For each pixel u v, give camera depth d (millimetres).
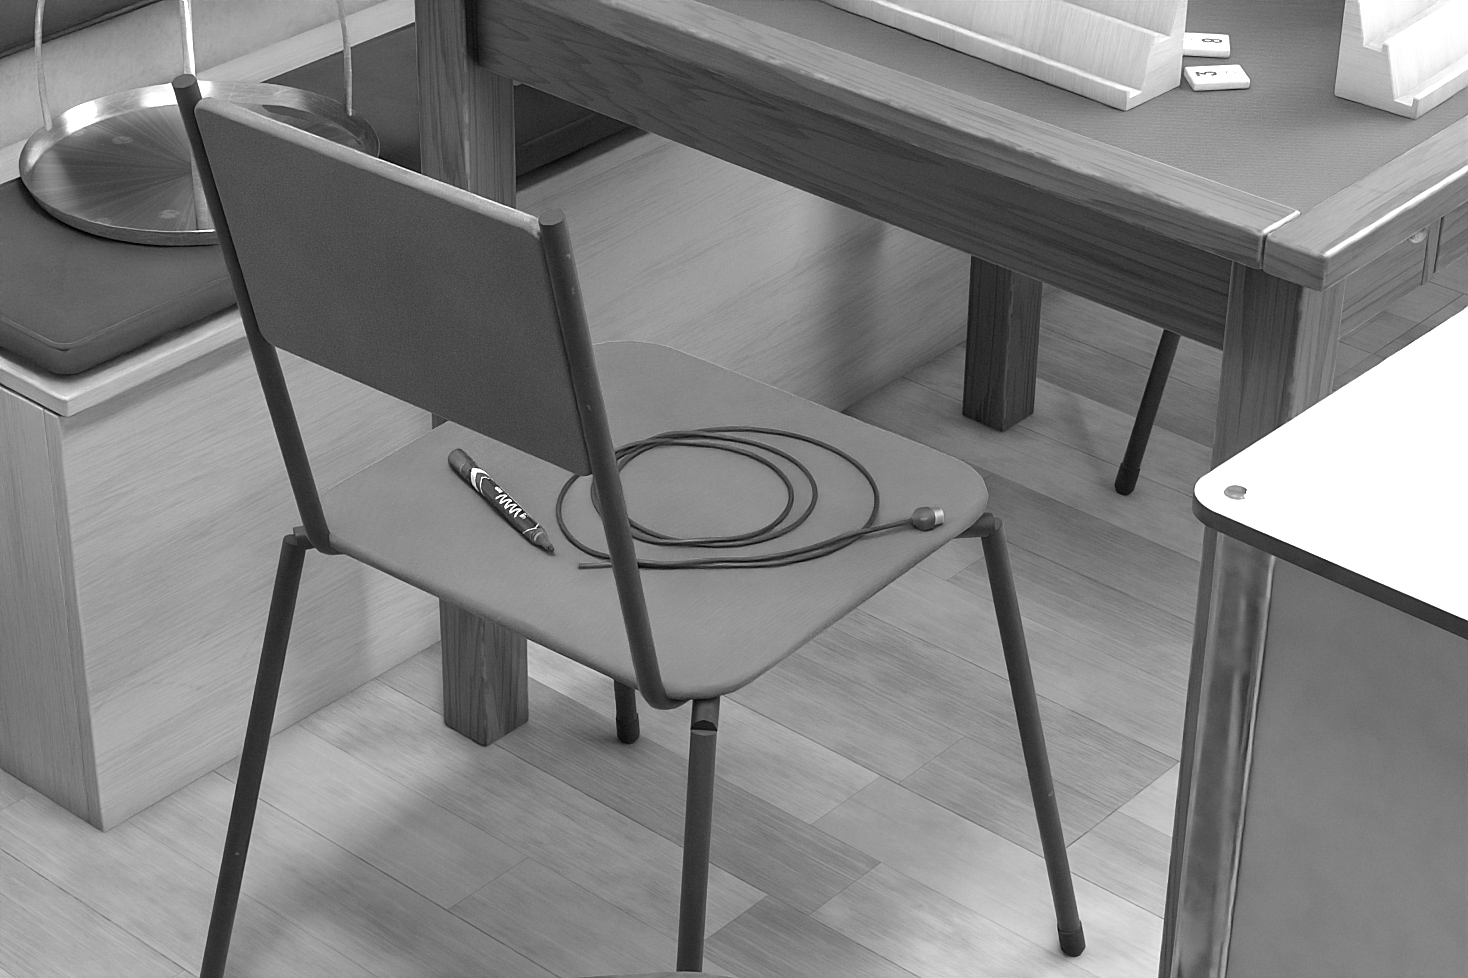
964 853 2650
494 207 1838
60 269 2532
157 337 2503
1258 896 1529
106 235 2572
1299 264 1945
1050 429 3263
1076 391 3332
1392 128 2098
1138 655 2907
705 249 3012
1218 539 1457
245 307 2077
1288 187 2018
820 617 2134
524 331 1888
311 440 2685
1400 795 1443
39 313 2474
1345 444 1488
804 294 3163
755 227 3061
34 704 2653
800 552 2199
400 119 2772
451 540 2211
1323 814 1480
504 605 2141
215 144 1978
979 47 2183
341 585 2780
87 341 2446
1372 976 1498
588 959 2526
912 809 2702
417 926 2559
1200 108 2122
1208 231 1982
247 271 2049
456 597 2154
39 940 2539
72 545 2515
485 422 1979
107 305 2484
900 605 2975
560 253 1818
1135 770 2754
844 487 2279
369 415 2730
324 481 2715
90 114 2764
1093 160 2043
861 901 2593
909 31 2223
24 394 2474
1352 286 2074
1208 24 2246
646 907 2583
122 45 2910
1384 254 2093
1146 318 2102
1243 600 1455
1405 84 2121
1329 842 1484
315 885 2603
